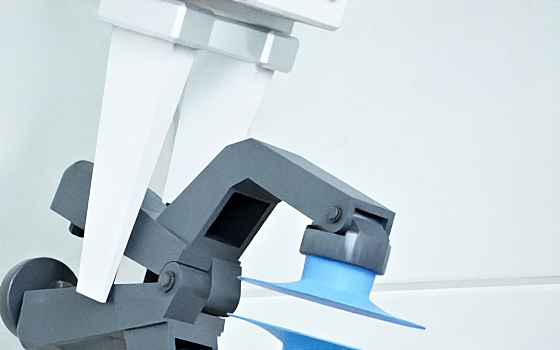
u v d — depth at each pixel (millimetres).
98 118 652
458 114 620
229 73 480
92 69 648
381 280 640
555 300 626
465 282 634
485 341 636
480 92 616
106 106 461
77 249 665
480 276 631
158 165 650
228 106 479
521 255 626
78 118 653
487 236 627
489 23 610
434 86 619
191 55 451
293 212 642
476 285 633
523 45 609
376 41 621
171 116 454
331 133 632
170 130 646
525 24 607
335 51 625
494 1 608
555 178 617
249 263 650
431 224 631
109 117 460
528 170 618
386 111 625
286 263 647
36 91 655
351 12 620
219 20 484
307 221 642
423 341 641
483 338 635
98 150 463
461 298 634
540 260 624
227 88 480
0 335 680
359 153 631
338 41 624
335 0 474
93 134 653
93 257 463
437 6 613
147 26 444
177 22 438
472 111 618
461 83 617
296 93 632
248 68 476
